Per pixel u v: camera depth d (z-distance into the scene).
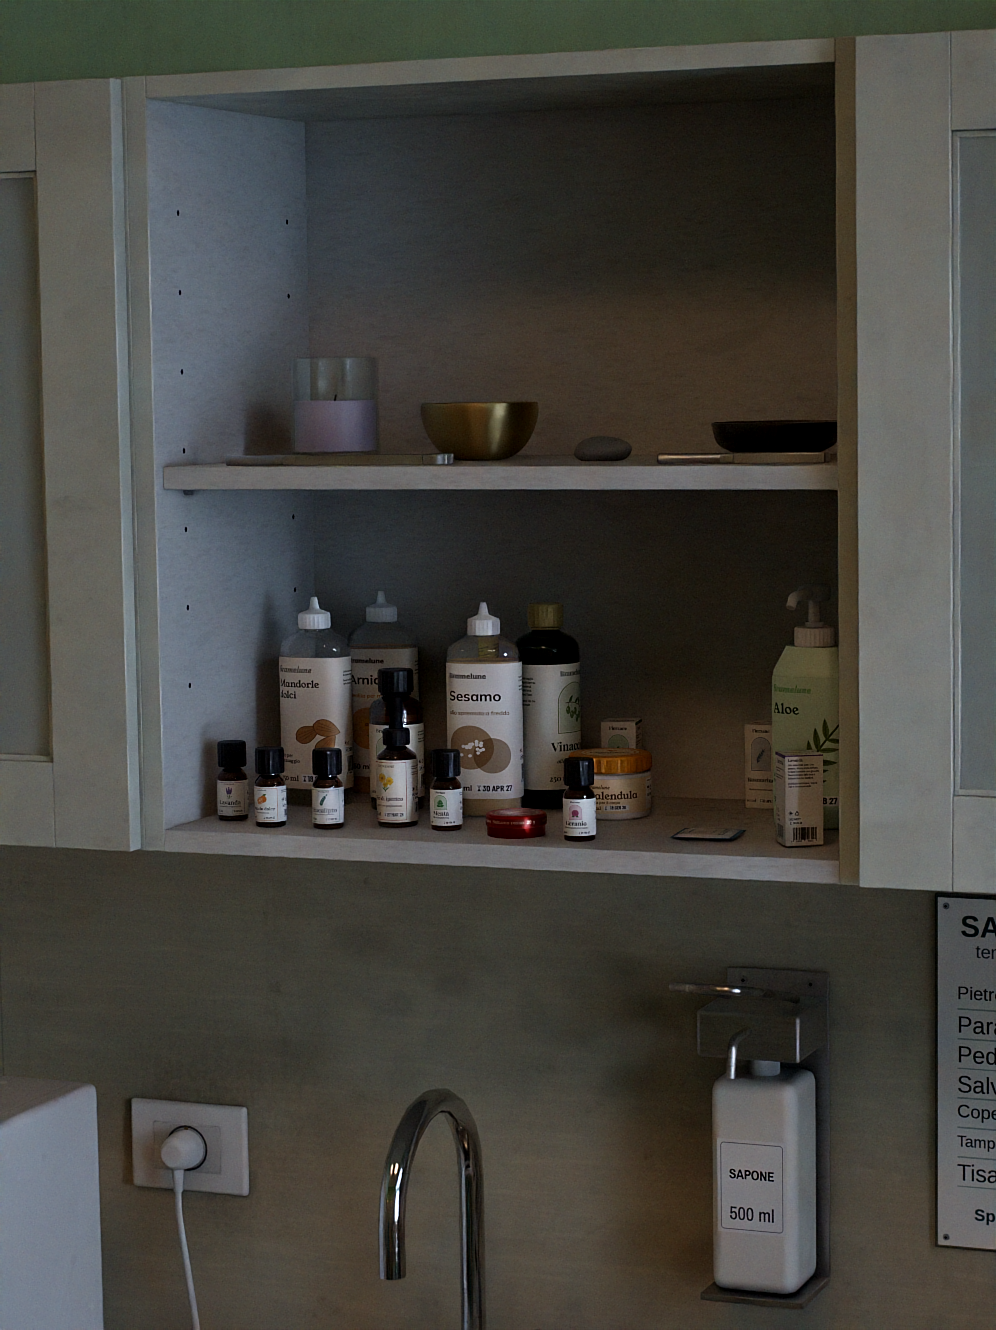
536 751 2.591
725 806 2.610
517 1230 2.790
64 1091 2.696
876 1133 2.655
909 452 2.247
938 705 2.257
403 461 2.475
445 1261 2.820
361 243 2.731
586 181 2.648
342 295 2.743
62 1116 2.672
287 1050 2.859
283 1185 2.875
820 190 2.573
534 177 2.665
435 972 2.796
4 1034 2.972
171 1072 2.907
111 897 2.913
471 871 2.773
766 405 2.608
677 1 2.627
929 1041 2.630
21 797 2.553
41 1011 2.954
